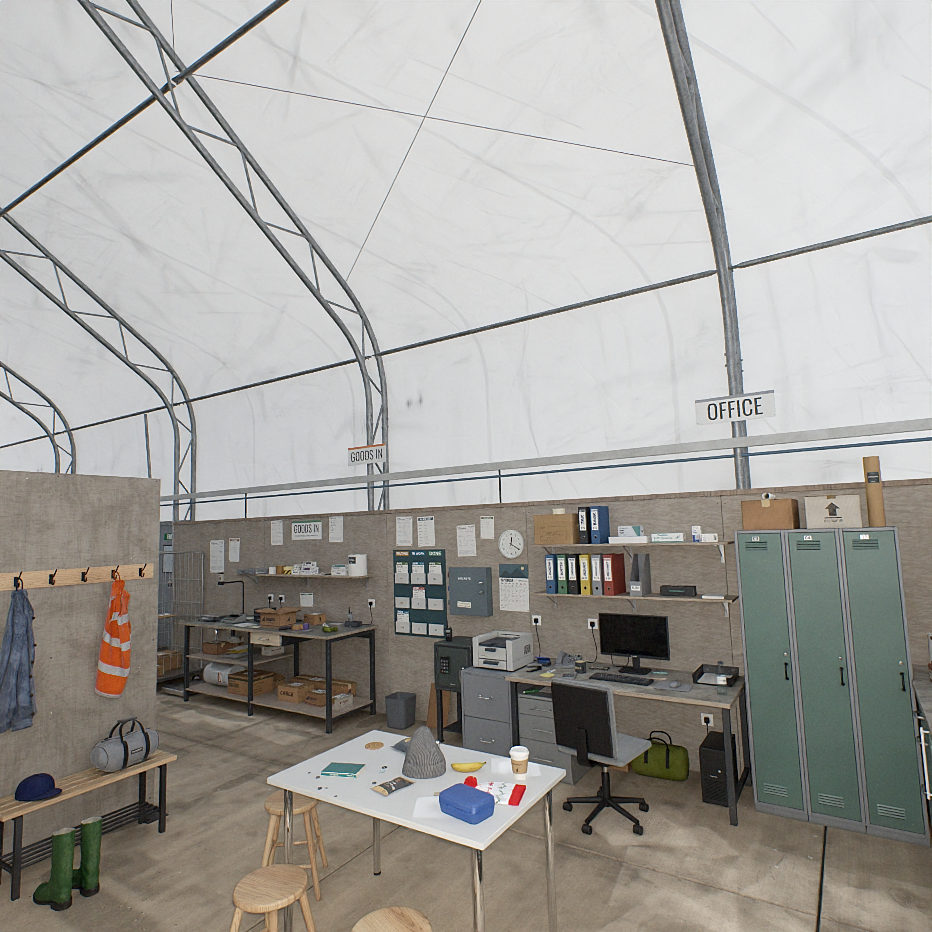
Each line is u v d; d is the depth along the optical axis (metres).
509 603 5.347
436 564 5.799
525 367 5.877
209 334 7.811
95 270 7.413
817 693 3.643
